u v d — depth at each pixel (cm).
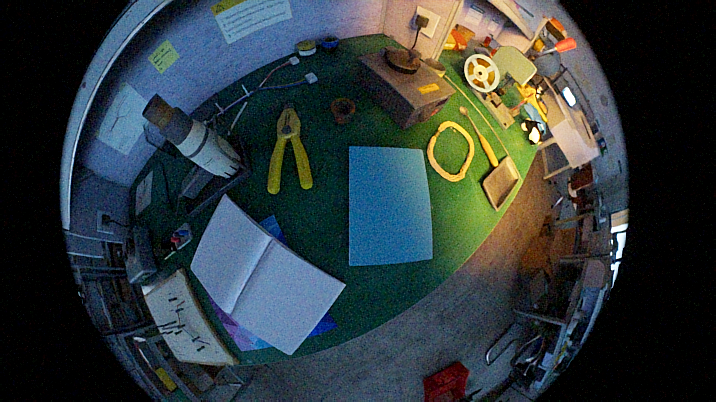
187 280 22.2
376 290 24.3
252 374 64.5
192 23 12.2
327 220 27.3
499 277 89.5
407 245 25.2
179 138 14.0
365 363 75.4
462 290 89.6
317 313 22.3
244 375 62.8
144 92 15.2
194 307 20.1
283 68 37.7
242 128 32.2
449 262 25.2
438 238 26.5
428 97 24.2
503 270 90.9
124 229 20.3
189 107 32.6
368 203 27.0
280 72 37.2
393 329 84.1
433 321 84.2
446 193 28.6
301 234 26.7
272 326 21.0
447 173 28.6
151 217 25.9
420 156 29.3
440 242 26.3
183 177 29.1
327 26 35.5
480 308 83.3
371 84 29.6
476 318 80.9
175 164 30.1
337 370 73.2
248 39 27.5
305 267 24.2
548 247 64.9
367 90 32.5
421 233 25.7
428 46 34.2
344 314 23.1
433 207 27.9
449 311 85.6
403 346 79.2
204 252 24.0
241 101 34.6
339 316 23.0
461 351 71.6
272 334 20.5
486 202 28.2
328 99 33.9
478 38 55.7
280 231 26.4
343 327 22.4
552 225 88.3
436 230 26.9
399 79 25.1
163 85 19.5
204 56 23.1
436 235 26.6
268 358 19.3
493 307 81.8
